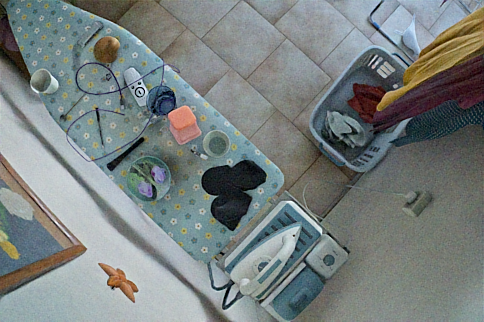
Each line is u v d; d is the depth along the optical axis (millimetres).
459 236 917
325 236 1312
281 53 2275
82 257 940
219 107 2267
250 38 2277
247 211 1370
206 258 1367
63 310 682
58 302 691
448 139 1459
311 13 2281
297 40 2277
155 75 1381
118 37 1385
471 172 1101
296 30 2279
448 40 1224
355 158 2247
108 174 1375
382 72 2272
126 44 1384
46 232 868
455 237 931
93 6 2284
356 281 1245
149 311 983
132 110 1378
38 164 1204
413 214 1226
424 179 1395
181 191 1371
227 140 1313
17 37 1388
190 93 1381
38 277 705
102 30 1386
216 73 2272
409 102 1472
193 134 1329
